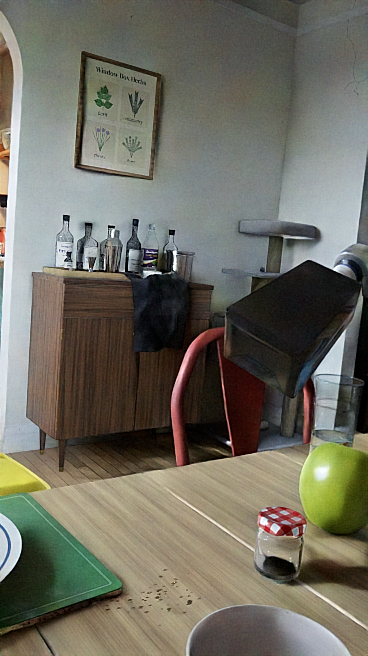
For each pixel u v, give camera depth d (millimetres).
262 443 3150
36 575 481
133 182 2940
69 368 2465
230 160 3278
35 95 2580
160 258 3107
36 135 2612
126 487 694
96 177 2817
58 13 2579
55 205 2718
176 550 555
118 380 2618
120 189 2903
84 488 680
